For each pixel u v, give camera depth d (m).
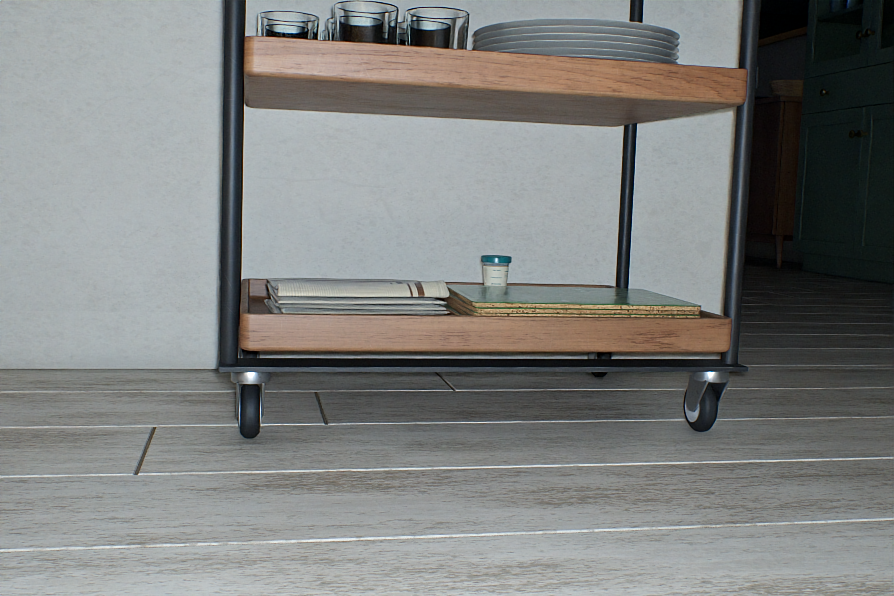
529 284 1.570
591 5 1.616
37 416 1.199
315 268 1.570
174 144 1.507
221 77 1.510
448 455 1.090
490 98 1.196
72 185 1.483
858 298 3.219
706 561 0.793
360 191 1.572
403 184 1.585
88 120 1.478
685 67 1.139
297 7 1.522
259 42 1.040
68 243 1.491
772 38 5.386
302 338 1.083
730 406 1.412
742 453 1.145
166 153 1.506
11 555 0.751
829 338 2.195
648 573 0.763
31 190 1.472
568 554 0.799
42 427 1.151
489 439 1.169
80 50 1.466
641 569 0.771
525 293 1.284
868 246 3.949
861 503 0.964
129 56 1.480
